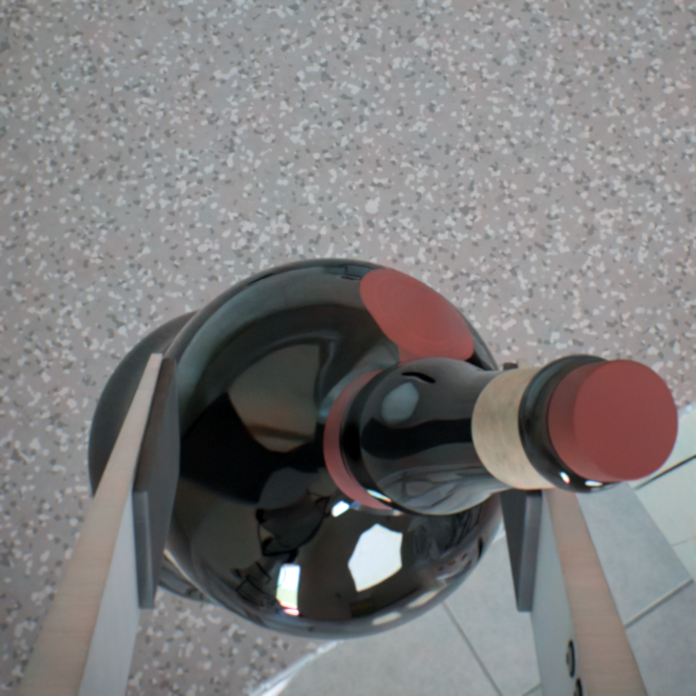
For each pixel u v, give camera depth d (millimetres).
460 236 575
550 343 562
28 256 565
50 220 570
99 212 572
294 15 606
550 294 569
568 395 143
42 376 548
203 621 520
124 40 598
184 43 599
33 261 564
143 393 195
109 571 161
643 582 1414
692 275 574
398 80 598
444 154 587
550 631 170
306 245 571
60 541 528
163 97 590
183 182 578
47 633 150
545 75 602
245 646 518
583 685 147
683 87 602
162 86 592
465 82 599
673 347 564
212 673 515
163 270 565
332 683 1369
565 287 570
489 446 158
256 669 516
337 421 201
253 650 518
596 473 142
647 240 578
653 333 565
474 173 585
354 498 203
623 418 143
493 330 563
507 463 156
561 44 607
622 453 142
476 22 609
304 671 1371
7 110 585
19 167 577
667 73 604
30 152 579
